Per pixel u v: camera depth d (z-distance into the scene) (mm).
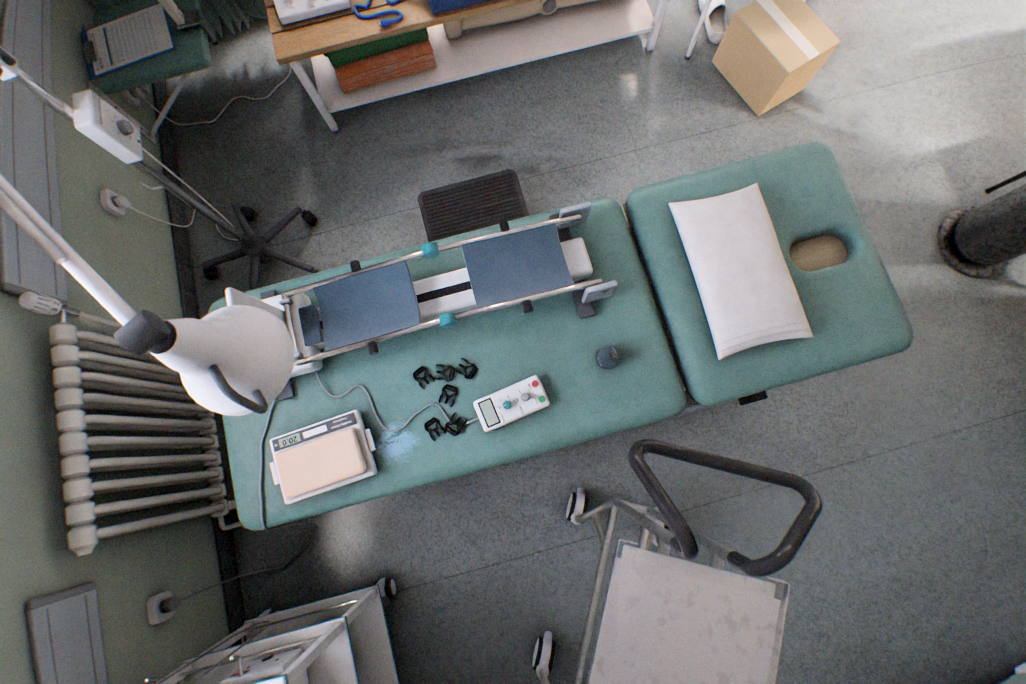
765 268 1278
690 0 2265
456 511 1854
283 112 2207
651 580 948
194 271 2070
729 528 1815
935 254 1998
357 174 2137
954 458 1841
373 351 1220
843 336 1322
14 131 1355
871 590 1760
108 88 1718
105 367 1421
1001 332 1929
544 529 1833
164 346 719
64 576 1186
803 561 1786
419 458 1291
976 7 2224
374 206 2105
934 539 1788
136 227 1804
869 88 2153
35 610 1074
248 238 1865
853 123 2122
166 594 1457
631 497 1847
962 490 1818
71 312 1320
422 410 1306
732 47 2047
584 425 1297
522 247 1290
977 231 1865
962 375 1900
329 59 1942
